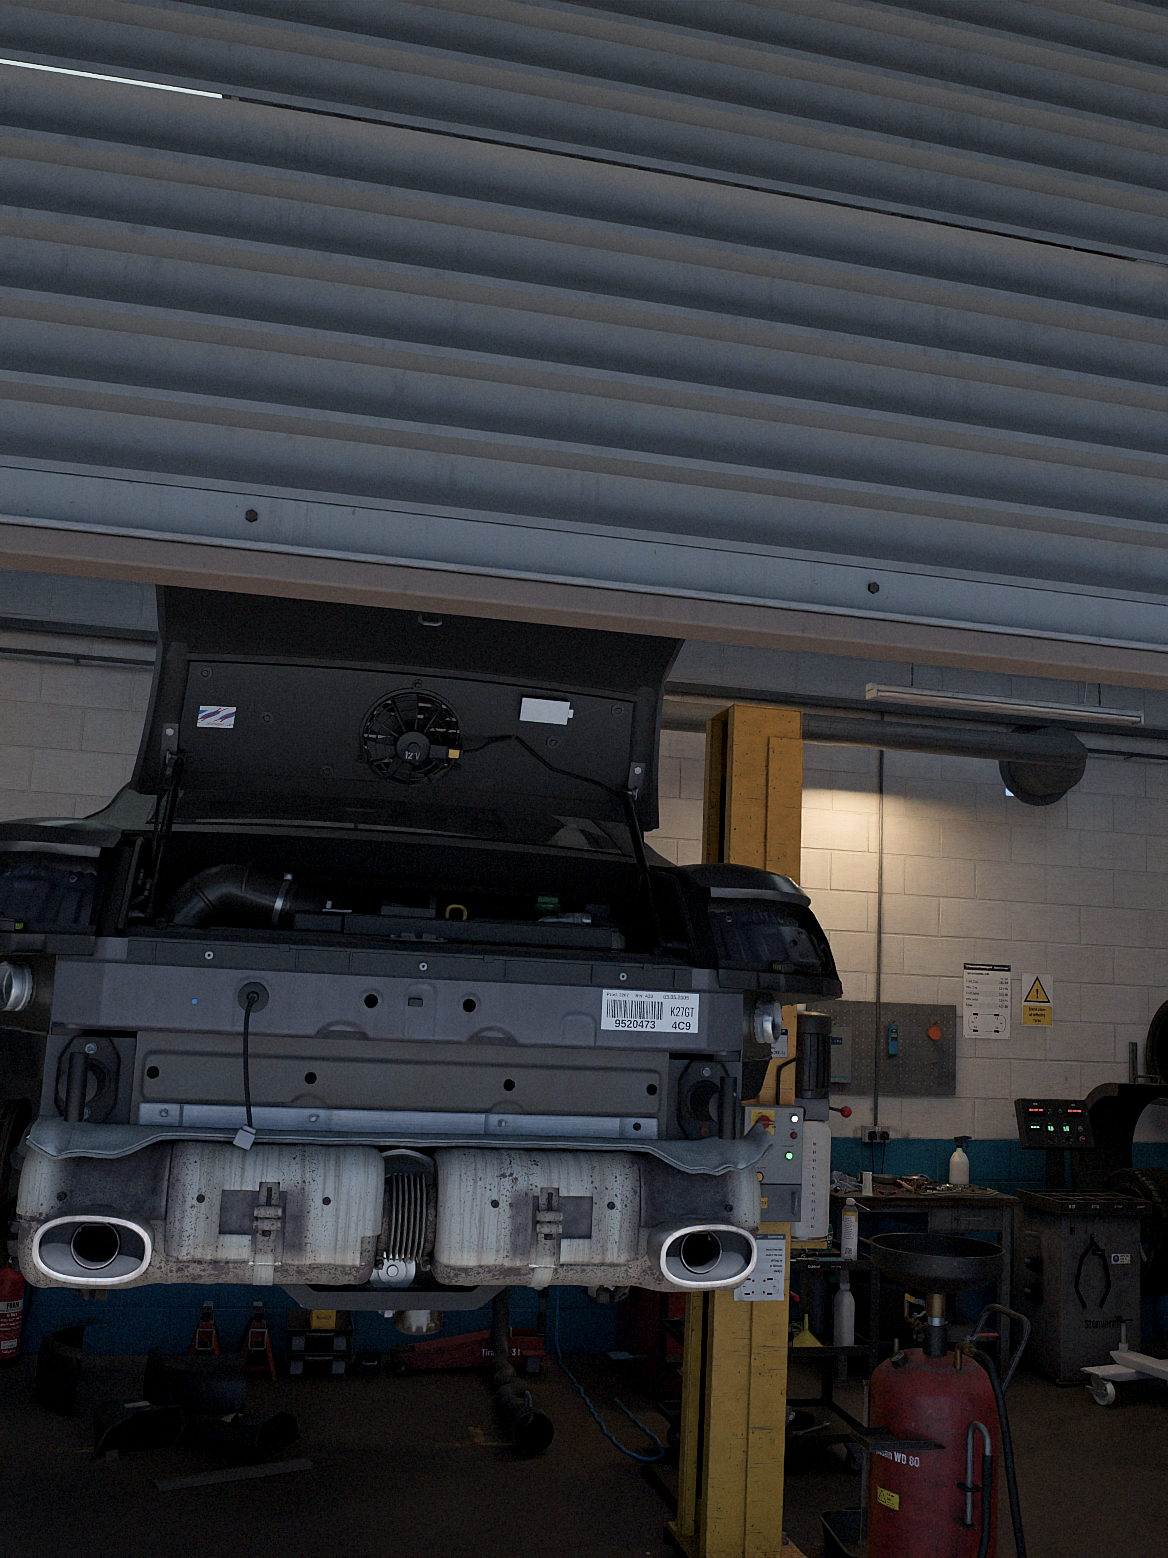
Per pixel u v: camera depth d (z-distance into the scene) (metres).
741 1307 4.402
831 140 1.475
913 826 7.846
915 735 7.378
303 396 1.312
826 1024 4.690
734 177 1.433
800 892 2.490
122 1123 2.054
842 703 7.789
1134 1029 7.978
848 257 1.462
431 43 1.386
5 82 1.295
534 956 2.229
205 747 2.563
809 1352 5.376
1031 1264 7.020
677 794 7.562
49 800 6.824
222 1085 2.073
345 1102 2.110
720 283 1.437
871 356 1.450
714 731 4.934
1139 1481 5.404
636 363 1.397
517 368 1.350
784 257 1.432
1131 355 1.540
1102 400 1.516
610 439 1.371
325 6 1.383
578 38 1.438
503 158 1.396
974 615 1.421
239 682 2.530
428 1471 5.200
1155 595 1.474
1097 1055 7.901
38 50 1.291
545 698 2.632
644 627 1.352
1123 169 1.575
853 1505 5.041
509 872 2.645
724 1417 4.340
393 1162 2.211
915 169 1.507
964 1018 7.744
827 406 1.418
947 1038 7.687
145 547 1.226
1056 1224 6.929
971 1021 7.751
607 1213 2.056
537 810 2.723
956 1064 7.699
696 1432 4.568
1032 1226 7.144
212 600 2.392
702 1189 2.133
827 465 1.428
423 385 1.348
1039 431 1.477
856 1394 6.495
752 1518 4.298
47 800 6.822
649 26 1.437
